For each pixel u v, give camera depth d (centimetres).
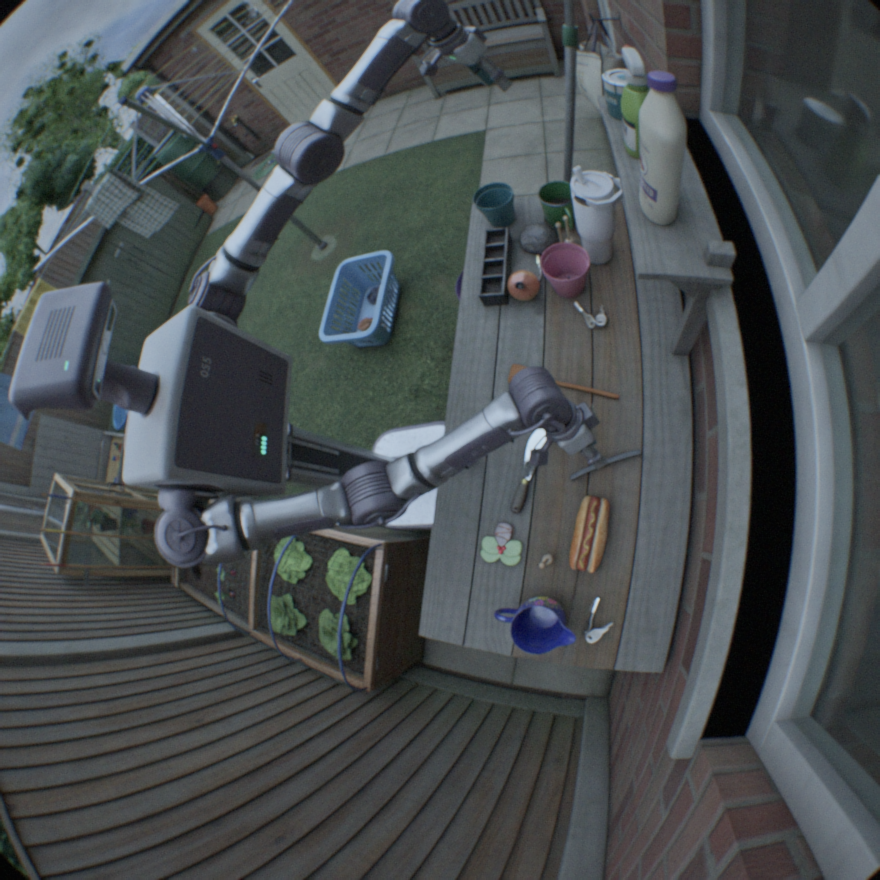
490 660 149.5
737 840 11.7
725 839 13.4
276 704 103.5
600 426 73.6
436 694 135.5
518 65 203.2
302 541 149.2
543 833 53.9
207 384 50.9
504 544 75.2
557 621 68.1
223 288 56.7
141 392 43.8
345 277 202.5
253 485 58.2
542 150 195.0
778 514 36.0
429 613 78.8
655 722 54.9
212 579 169.1
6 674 38.6
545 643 63.5
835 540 27.4
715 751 28.4
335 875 35.7
